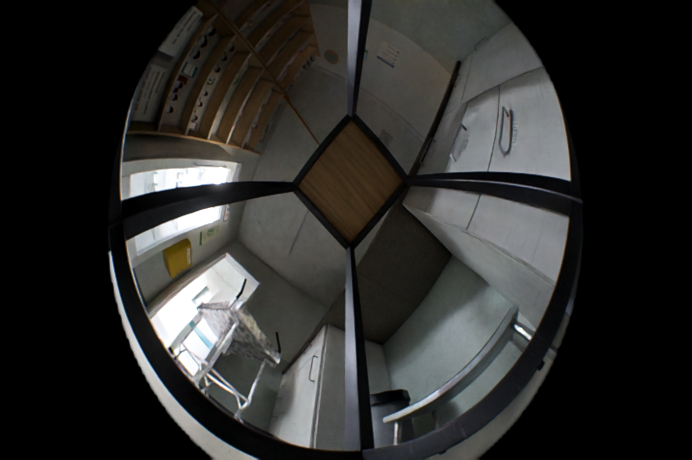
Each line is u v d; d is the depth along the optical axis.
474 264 0.441
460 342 0.440
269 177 2.275
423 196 0.541
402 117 1.937
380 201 0.690
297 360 1.006
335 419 0.333
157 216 0.058
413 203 0.603
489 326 0.327
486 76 0.217
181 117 0.408
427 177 0.439
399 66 1.037
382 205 0.694
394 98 1.637
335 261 2.585
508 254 0.134
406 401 0.294
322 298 2.766
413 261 0.805
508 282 0.190
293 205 2.380
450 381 0.139
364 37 0.168
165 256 0.575
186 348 0.331
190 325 1.123
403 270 0.817
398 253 0.793
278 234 2.489
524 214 0.104
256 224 2.453
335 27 0.826
